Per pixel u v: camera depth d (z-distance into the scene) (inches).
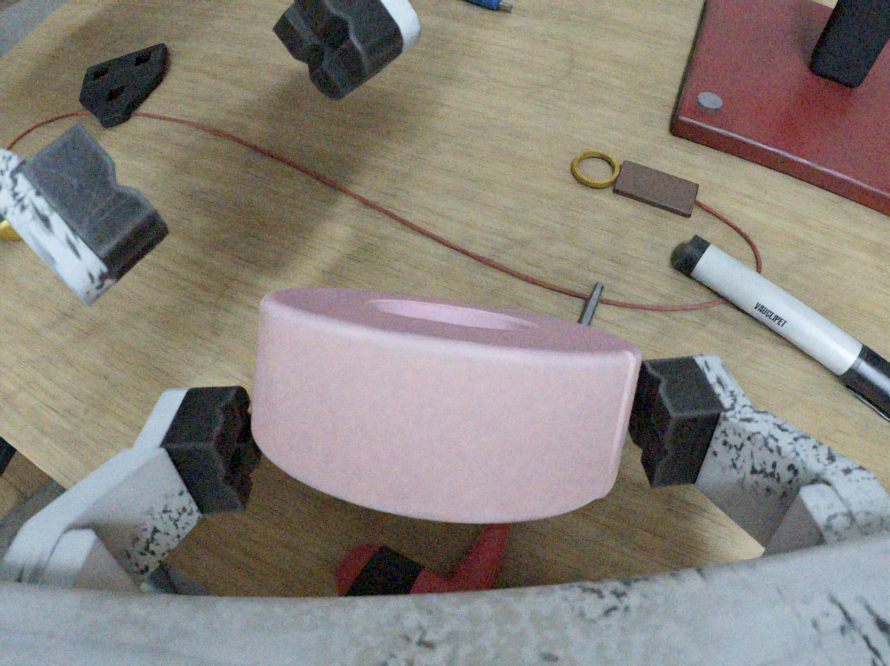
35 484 42.96
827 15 11.88
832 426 7.74
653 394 3.54
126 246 2.47
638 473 7.73
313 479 2.89
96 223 2.36
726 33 11.50
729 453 3.14
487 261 9.49
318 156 11.08
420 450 2.68
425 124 11.29
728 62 10.98
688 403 3.22
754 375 8.25
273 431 3.10
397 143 11.08
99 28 14.73
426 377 2.63
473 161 10.70
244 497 3.61
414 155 10.89
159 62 12.84
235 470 3.55
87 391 8.98
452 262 9.63
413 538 7.56
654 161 10.42
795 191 9.89
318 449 2.86
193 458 3.26
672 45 12.15
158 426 3.34
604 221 9.82
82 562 2.43
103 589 2.55
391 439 2.70
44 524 2.62
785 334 8.19
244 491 3.62
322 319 2.82
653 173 10.08
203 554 7.61
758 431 2.94
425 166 10.72
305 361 2.87
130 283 9.98
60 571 2.38
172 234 10.45
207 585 7.41
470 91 11.69
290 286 9.65
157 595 2.06
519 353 2.66
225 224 10.44
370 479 2.75
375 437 2.71
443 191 10.39
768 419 3.01
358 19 3.11
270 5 14.12
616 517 7.47
